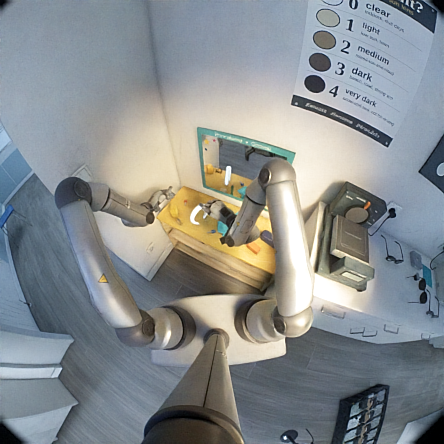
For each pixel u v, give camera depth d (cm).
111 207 40.9
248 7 26.8
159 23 38.7
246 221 50.5
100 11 20.1
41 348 57.1
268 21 29.2
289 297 32.5
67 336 88.1
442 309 28.0
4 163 172.6
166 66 56.7
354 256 49.4
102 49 32.8
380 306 42.3
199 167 102.3
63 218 26.7
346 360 82.6
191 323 47.7
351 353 85.4
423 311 33.4
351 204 56.2
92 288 27.8
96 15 20.4
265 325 37.8
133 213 48.7
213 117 70.6
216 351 19.8
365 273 40.4
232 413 5.1
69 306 110.9
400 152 36.5
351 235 54.8
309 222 83.4
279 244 36.0
